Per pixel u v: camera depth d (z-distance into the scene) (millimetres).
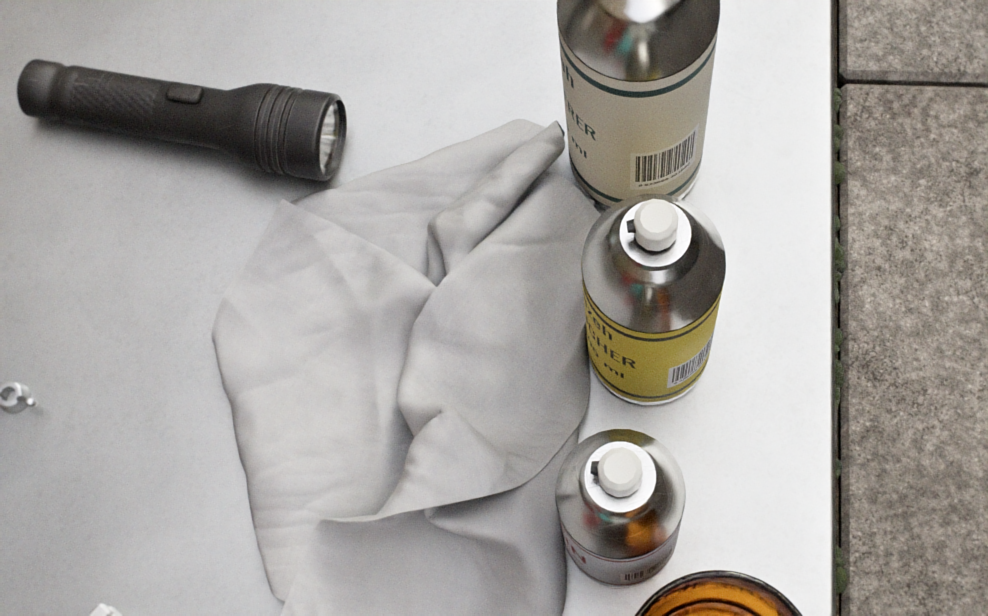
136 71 807
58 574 729
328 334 755
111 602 724
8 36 816
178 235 778
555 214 750
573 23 613
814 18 800
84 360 760
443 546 722
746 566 716
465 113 792
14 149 796
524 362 736
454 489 687
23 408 753
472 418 729
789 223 766
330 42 807
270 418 736
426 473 685
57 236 781
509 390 732
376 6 812
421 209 770
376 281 754
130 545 731
